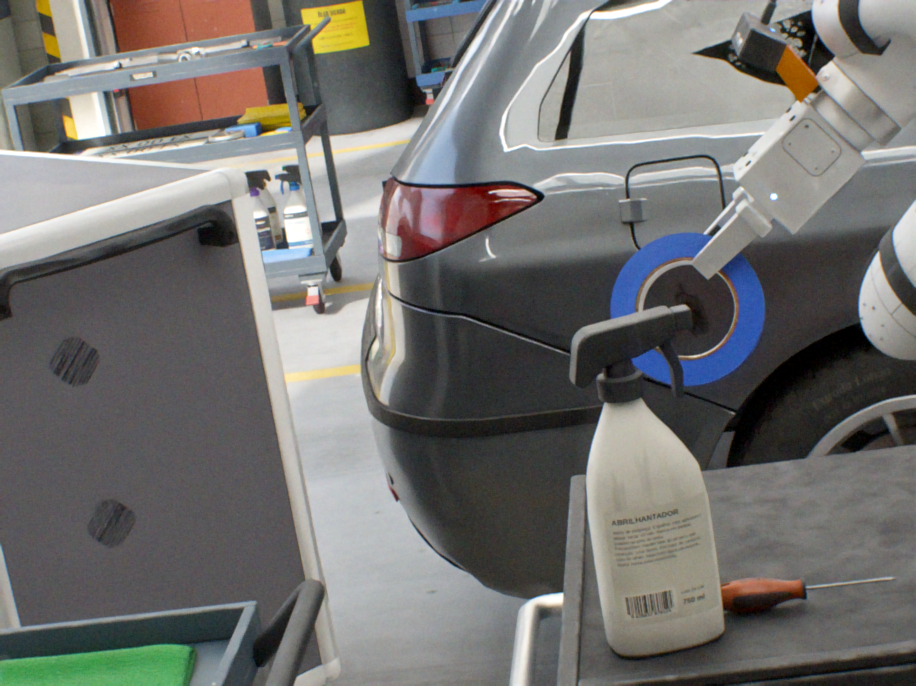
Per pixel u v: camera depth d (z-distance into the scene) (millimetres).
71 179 3396
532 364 3341
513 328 3329
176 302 3196
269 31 6832
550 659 3821
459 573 4303
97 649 2053
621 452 1504
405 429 3466
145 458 3191
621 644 1547
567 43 3353
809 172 1555
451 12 9753
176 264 3188
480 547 3503
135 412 3170
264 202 6900
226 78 9998
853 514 1754
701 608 1541
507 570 3515
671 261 1604
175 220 3093
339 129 9914
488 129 3349
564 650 1558
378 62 9858
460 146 3364
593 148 3308
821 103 1554
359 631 4092
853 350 3331
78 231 3063
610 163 3295
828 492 1813
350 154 9377
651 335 1497
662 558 1523
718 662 1520
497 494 3428
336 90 9854
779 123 1589
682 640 1544
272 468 3355
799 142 1550
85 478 3124
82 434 3112
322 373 5943
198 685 1941
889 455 1876
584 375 1497
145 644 2046
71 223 3062
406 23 10307
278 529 3377
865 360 3313
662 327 1497
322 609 3453
